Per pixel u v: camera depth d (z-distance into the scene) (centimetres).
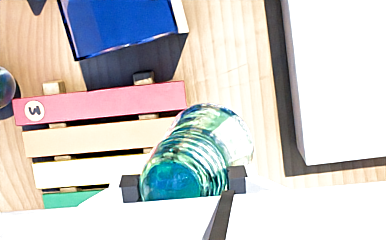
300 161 39.2
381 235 15.5
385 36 36.2
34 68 40.0
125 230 17.0
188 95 39.1
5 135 41.5
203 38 38.0
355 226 16.0
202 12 37.6
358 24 36.2
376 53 36.5
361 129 37.9
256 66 38.0
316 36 36.8
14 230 17.6
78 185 39.5
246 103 38.7
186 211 17.9
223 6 37.3
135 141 38.1
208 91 38.8
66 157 39.6
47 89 38.6
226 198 18.1
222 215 16.1
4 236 17.3
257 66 38.0
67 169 39.3
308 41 36.9
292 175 39.5
